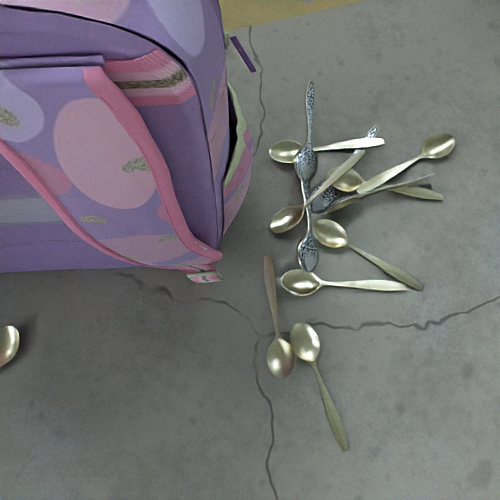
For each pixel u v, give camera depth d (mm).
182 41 325
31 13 278
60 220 511
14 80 294
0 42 288
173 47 315
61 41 288
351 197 657
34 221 507
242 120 524
